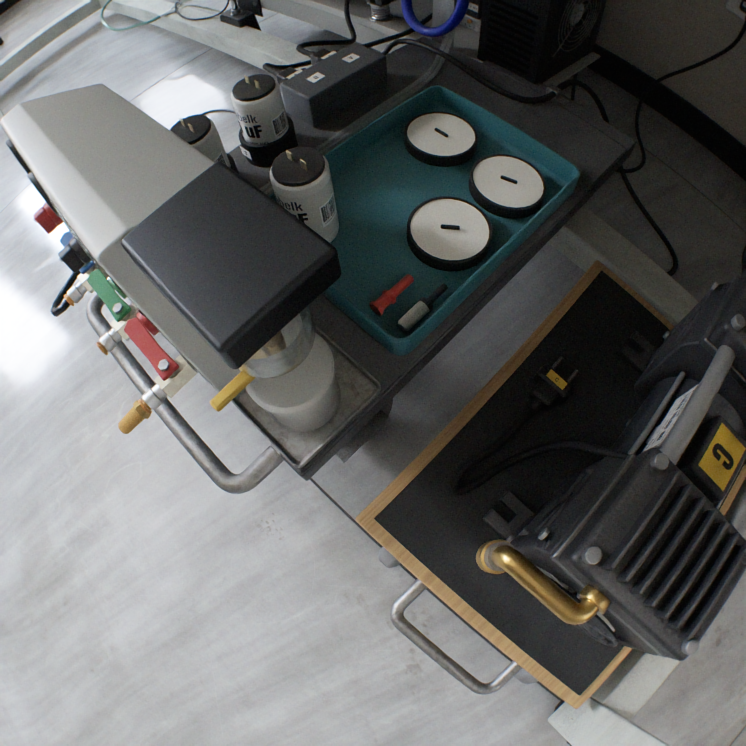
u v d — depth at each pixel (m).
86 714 0.463
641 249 0.644
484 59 0.533
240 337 0.185
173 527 0.550
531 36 0.451
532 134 0.475
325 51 0.497
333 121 0.492
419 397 0.589
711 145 0.702
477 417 0.458
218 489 0.564
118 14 1.014
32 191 0.764
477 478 0.433
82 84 0.882
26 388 0.623
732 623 0.459
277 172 0.355
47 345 0.644
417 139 0.455
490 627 0.396
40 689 0.472
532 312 0.618
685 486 0.240
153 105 0.811
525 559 0.252
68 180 0.222
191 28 0.782
